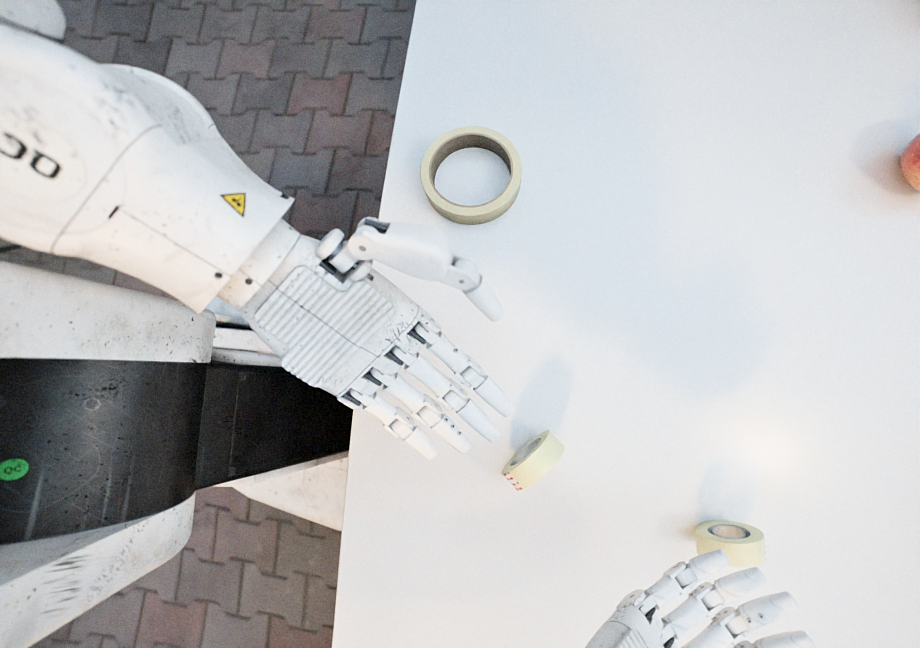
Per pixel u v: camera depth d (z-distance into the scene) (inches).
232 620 42.64
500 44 16.80
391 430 10.91
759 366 14.76
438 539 14.74
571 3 16.87
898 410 14.28
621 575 14.23
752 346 14.86
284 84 49.58
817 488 14.14
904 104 15.56
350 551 14.85
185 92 7.69
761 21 16.31
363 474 15.14
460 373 10.81
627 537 14.37
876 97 15.66
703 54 16.28
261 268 7.62
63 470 8.78
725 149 15.76
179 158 6.02
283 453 16.30
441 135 15.39
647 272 15.39
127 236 5.94
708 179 15.65
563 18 16.80
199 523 44.04
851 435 14.28
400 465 15.11
